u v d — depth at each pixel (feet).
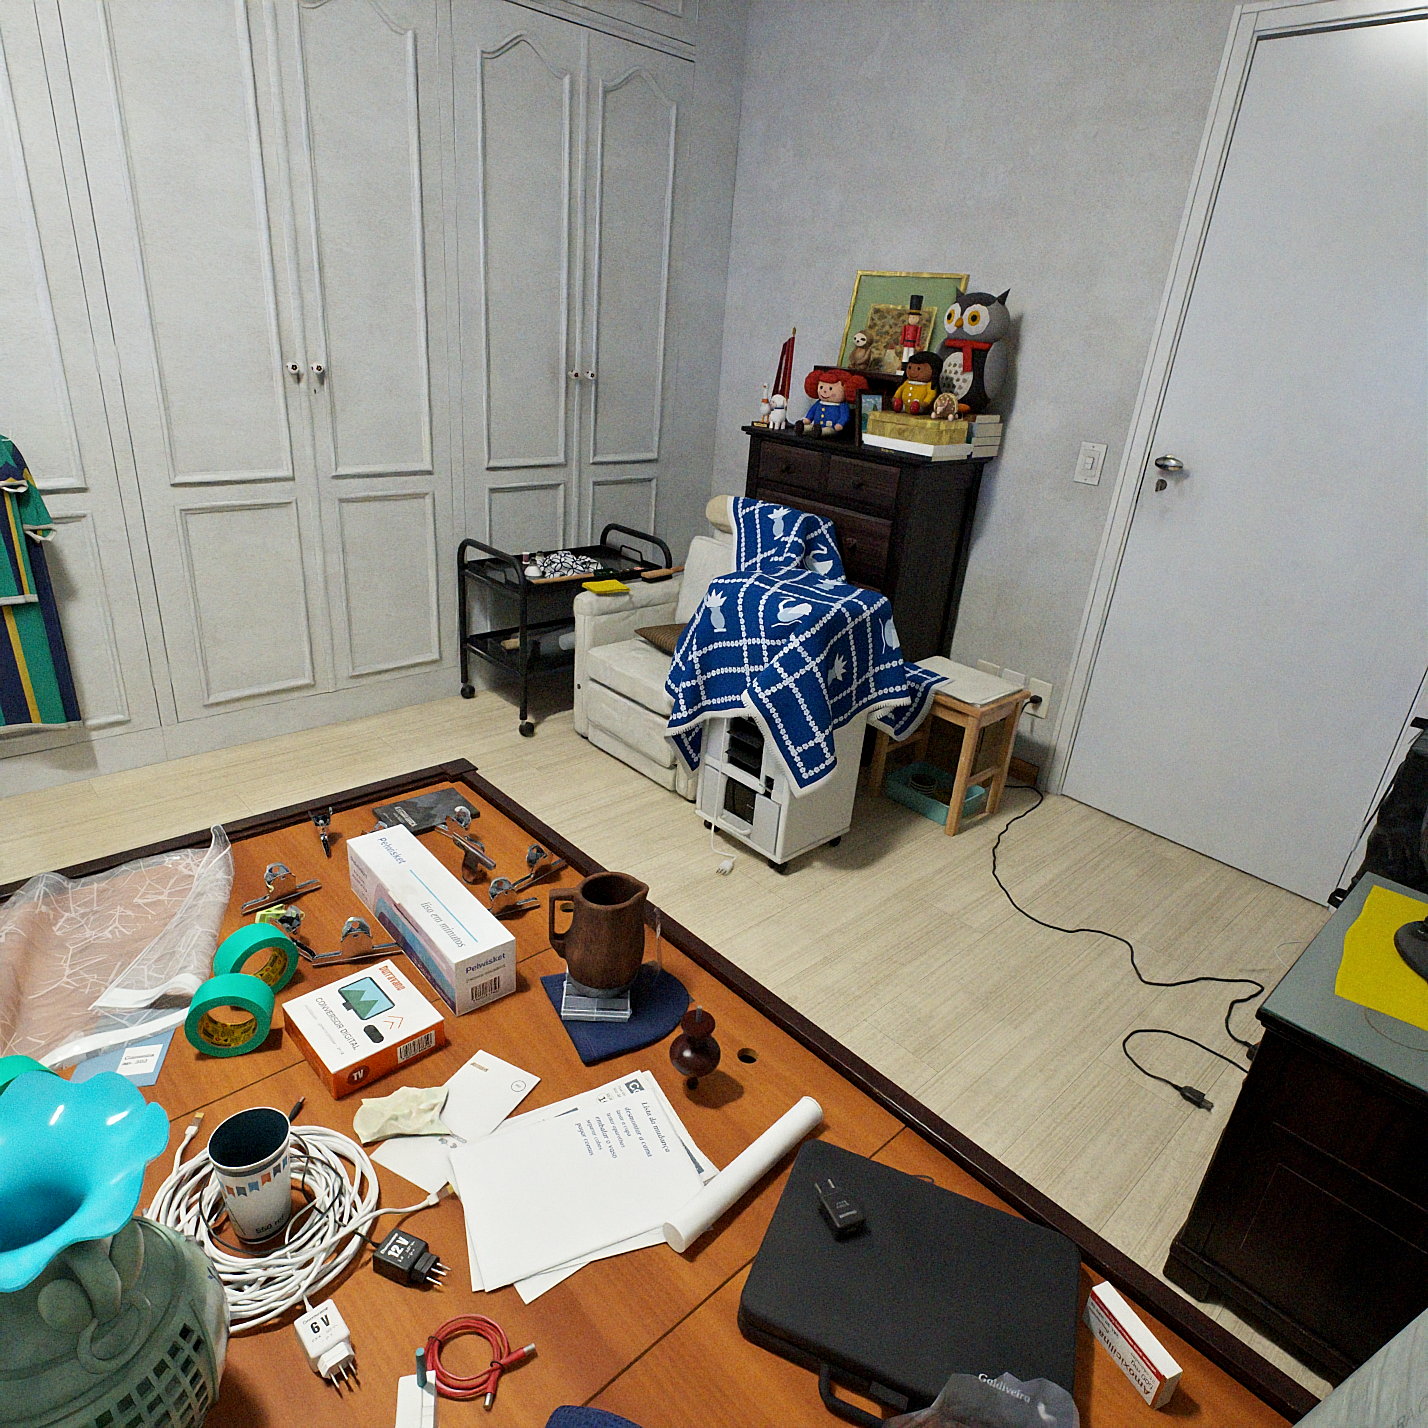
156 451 8.222
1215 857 8.996
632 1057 4.664
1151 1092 6.121
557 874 6.108
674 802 9.246
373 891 5.451
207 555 8.803
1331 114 7.110
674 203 11.002
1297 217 7.408
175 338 8.030
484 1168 3.970
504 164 9.464
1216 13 7.499
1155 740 9.176
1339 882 8.235
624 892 4.969
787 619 7.201
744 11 10.764
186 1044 4.512
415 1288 3.496
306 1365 3.217
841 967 7.065
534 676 11.990
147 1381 2.564
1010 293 9.253
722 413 12.529
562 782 9.448
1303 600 7.966
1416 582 7.361
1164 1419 3.276
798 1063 4.716
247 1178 3.426
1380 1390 2.435
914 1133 4.361
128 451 8.077
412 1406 2.816
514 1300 3.483
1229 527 8.266
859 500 9.538
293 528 9.237
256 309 8.378
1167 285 8.141
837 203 10.490
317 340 8.819
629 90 10.122
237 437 8.631
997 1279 3.533
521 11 9.067
